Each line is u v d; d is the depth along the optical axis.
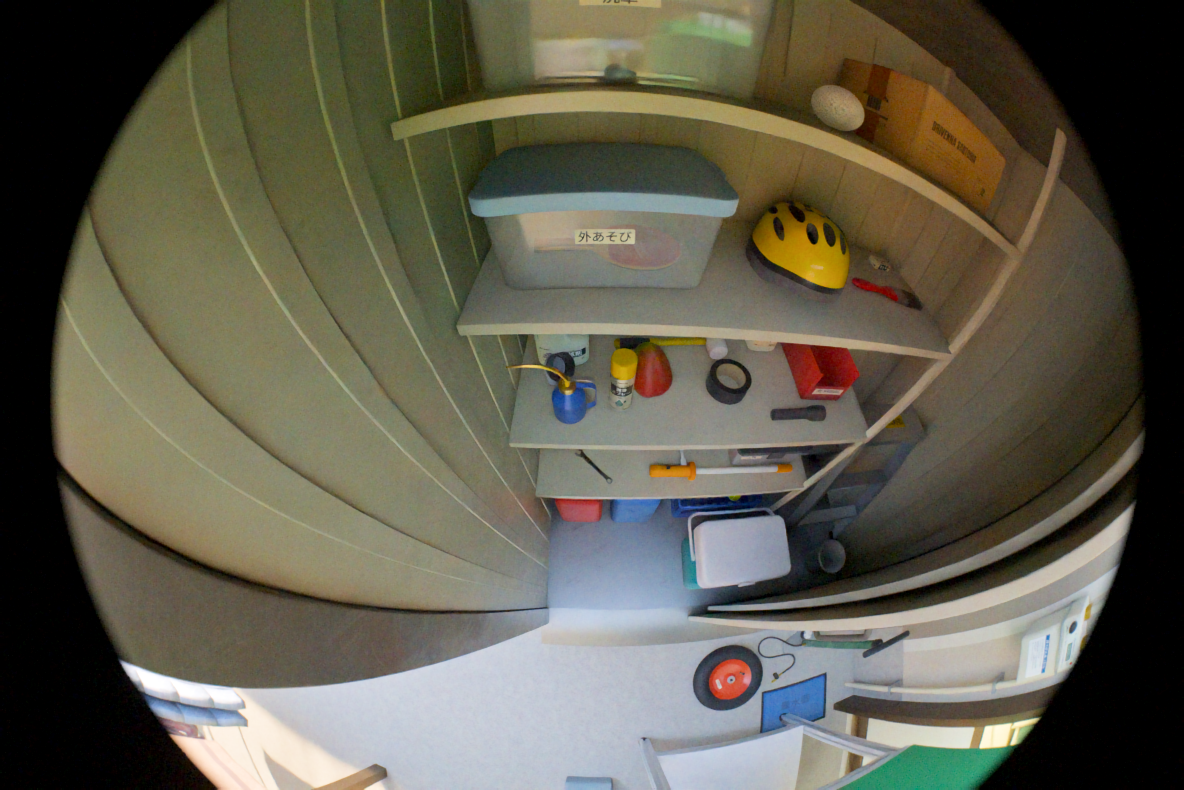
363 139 0.200
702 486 1.124
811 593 0.769
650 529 1.479
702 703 0.978
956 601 0.168
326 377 0.215
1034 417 0.367
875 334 0.475
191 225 0.066
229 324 0.114
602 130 0.532
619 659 1.161
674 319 0.473
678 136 0.533
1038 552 0.096
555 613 1.256
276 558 0.140
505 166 0.439
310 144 0.141
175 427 0.072
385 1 0.114
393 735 0.810
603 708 1.022
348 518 0.227
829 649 1.078
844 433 0.786
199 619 0.051
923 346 0.468
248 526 0.122
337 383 0.230
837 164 0.515
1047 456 0.296
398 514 0.317
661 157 0.464
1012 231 0.359
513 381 0.832
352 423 0.251
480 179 0.404
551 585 1.328
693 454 1.195
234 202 0.092
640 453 1.200
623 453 1.200
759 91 0.424
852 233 0.653
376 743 0.751
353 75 0.147
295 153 0.130
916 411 0.940
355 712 0.836
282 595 0.126
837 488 1.028
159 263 0.050
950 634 0.520
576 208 0.376
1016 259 0.229
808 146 0.496
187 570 0.057
